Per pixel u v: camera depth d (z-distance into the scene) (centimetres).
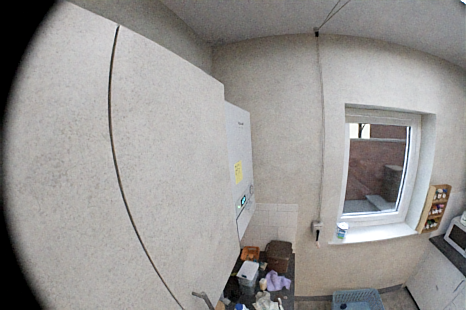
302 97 87.6
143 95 17.3
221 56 89.7
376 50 68.6
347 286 116.0
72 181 8.0
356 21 54.9
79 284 5.7
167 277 19.8
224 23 63.9
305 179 99.2
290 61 83.2
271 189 105.4
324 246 108.7
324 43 75.6
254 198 100.3
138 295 12.9
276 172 101.9
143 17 31.5
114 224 12.7
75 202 8.1
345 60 75.9
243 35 78.7
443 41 36.5
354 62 74.9
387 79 72.2
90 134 10.1
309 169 97.2
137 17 29.1
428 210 78.0
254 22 65.7
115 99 12.8
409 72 66.1
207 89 36.1
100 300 7.2
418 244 91.1
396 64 67.4
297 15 58.8
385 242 97.7
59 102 5.8
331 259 110.7
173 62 22.3
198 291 27.6
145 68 16.5
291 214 106.2
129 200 15.6
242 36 79.8
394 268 101.6
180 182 27.2
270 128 95.9
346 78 78.9
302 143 94.3
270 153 99.7
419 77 64.5
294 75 85.1
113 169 13.4
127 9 23.6
